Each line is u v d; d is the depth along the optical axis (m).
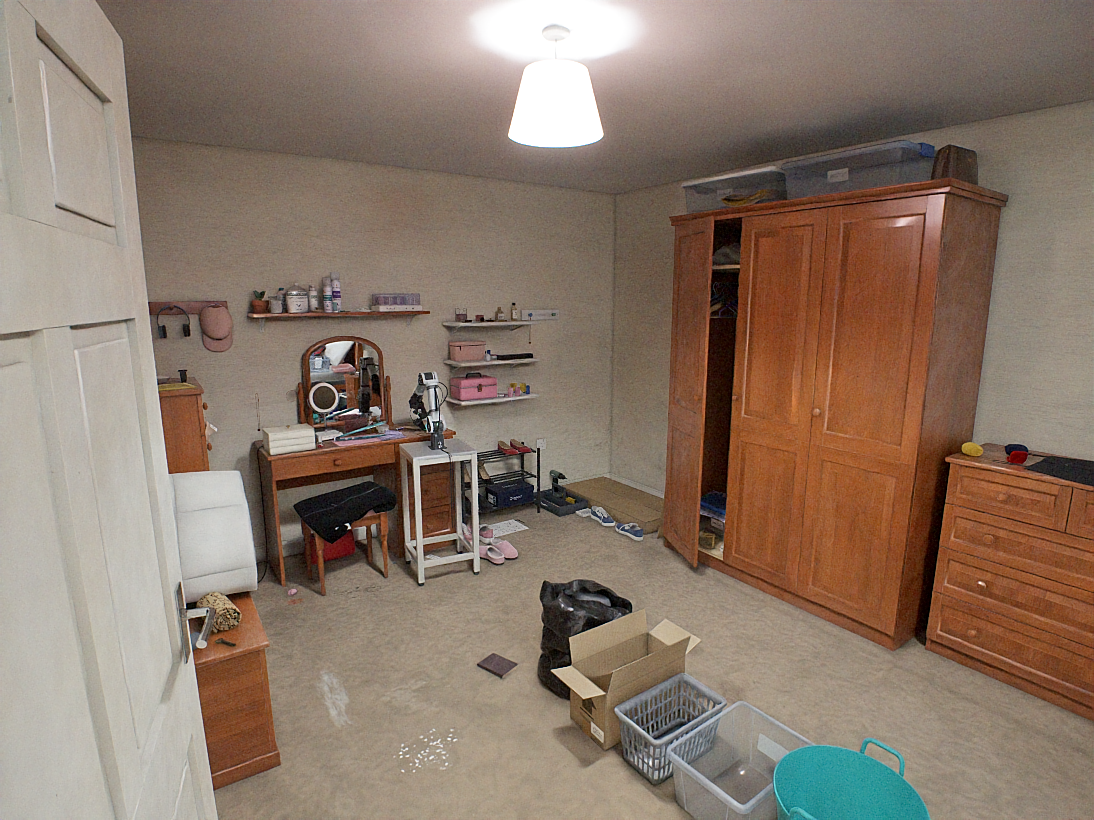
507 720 2.255
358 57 2.020
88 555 0.675
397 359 3.930
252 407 3.470
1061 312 2.500
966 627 2.521
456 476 3.641
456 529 3.723
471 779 1.969
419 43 1.912
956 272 2.449
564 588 2.540
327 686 2.446
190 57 1.987
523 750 2.101
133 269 0.956
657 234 4.413
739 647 2.730
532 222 4.349
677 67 2.114
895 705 2.317
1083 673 2.187
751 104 2.513
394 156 3.464
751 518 3.243
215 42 1.874
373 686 2.450
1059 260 2.485
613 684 2.053
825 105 2.508
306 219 3.478
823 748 1.708
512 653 2.690
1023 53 1.913
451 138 3.079
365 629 2.879
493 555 3.692
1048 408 2.575
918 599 2.748
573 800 1.885
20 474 0.539
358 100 2.468
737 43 1.904
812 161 2.762
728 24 1.770
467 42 1.908
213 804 1.214
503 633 2.852
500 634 2.844
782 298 2.946
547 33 1.807
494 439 4.453
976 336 2.666
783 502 3.065
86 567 0.666
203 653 1.852
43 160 0.622
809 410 2.888
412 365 3.996
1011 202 2.605
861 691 2.407
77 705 0.617
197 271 3.204
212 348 3.289
